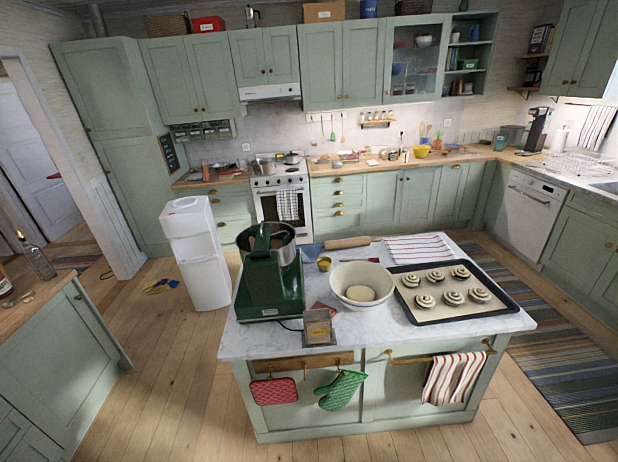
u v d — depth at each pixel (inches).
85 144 93.78
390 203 114.61
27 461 45.27
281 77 97.19
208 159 122.96
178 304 95.49
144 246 117.84
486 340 43.11
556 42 86.73
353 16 100.08
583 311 78.44
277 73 96.75
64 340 55.13
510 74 112.64
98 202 97.56
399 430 56.07
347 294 43.92
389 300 44.27
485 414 57.22
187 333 83.59
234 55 93.02
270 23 99.74
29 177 136.83
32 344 48.54
